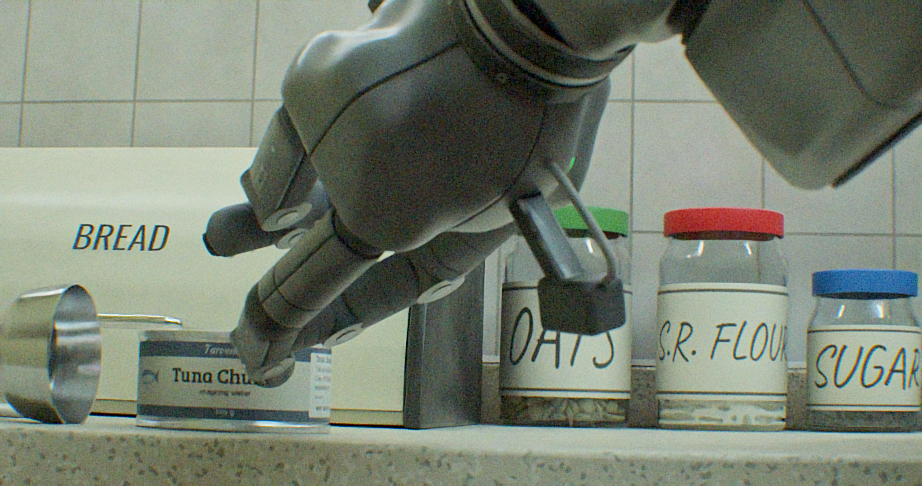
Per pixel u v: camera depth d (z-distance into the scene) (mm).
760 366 1015
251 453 551
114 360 865
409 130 474
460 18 468
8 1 1246
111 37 1229
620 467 532
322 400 664
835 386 1013
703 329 1018
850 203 1133
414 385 834
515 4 456
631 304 1065
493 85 475
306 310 533
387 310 586
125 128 1219
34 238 908
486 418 1145
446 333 917
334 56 489
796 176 409
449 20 478
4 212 927
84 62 1230
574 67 460
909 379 1010
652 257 1149
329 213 515
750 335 1015
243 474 550
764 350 1018
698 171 1152
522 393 1036
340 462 546
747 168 1147
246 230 582
